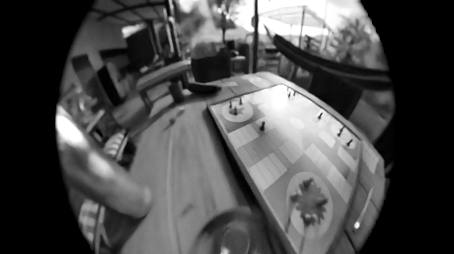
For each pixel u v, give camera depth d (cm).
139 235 9.5
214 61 79.4
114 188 7.2
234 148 21.3
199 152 22.8
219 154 22.2
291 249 7.6
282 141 22.0
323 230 7.8
